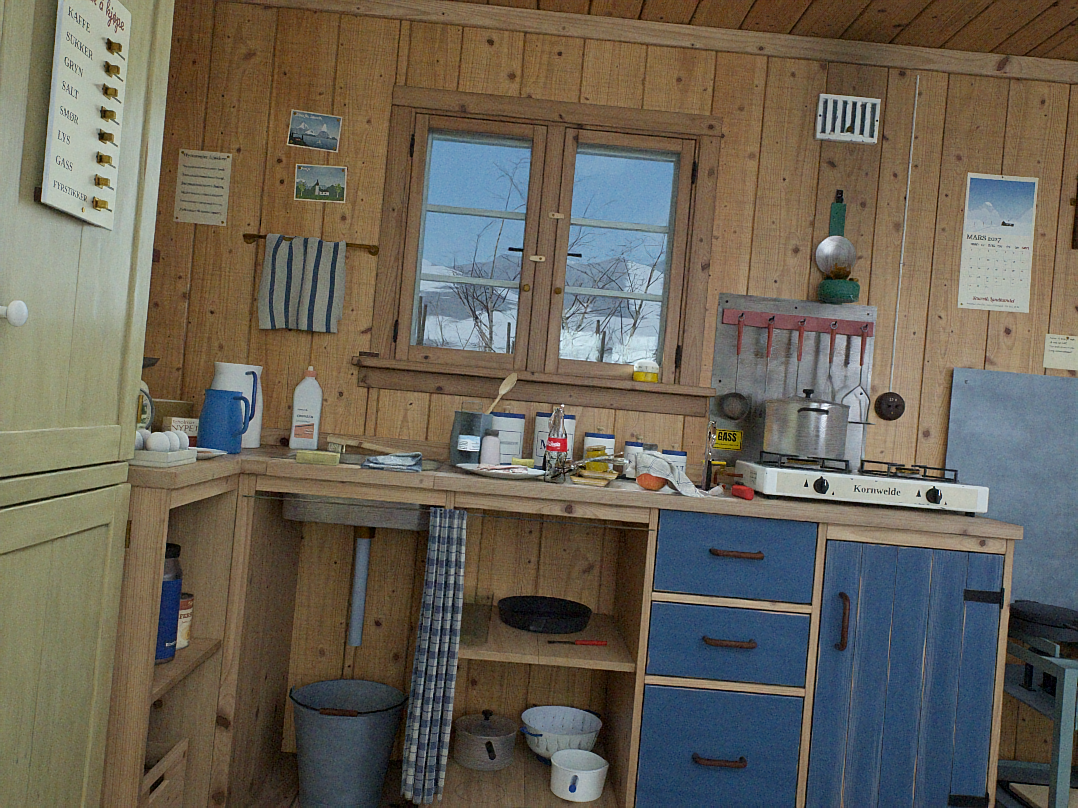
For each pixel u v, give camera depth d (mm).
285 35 2628
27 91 1191
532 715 2550
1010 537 2104
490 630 2332
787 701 2119
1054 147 2685
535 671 2636
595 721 2526
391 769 2553
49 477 1330
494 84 2642
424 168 2638
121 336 1540
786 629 2120
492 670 2630
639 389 2563
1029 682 2308
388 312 2614
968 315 2675
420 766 2054
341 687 2474
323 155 2627
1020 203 2679
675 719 2112
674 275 2654
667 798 2110
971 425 2642
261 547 2185
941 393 2671
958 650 2131
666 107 2655
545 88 2646
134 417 1604
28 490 1276
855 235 2667
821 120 2645
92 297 1426
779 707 2118
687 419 2655
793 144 2665
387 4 2615
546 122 2645
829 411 2282
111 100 1386
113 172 1412
